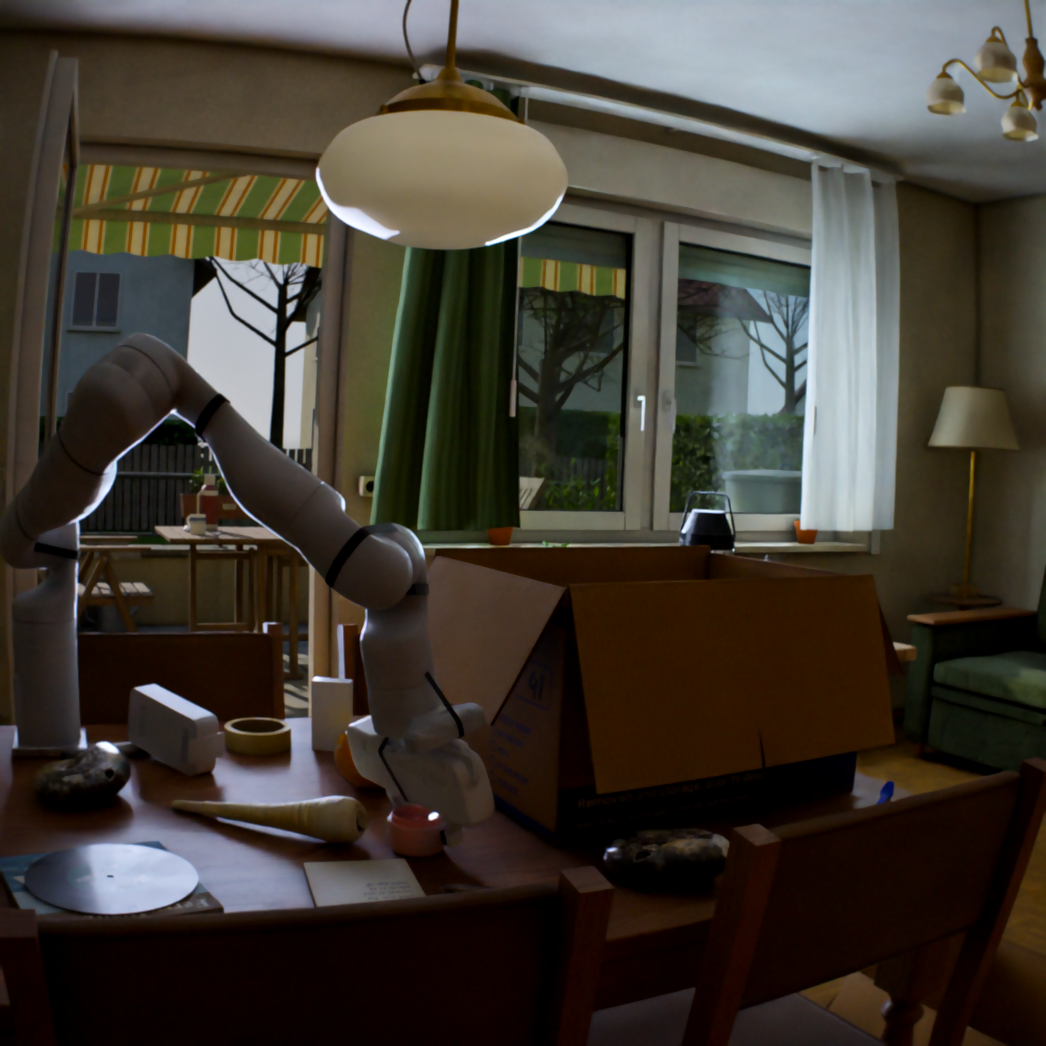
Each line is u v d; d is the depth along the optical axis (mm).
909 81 3246
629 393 4037
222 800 1194
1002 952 1682
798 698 1204
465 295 3373
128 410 957
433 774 1032
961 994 1033
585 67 3418
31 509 1165
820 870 857
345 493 3480
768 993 875
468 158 1071
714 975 824
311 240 5050
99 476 1065
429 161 1067
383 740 1072
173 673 1597
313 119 3315
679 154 3956
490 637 1168
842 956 906
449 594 1303
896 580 4649
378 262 3466
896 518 4619
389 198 1104
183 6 2804
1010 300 4614
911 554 4682
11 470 2172
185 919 613
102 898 855
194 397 1014
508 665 1107
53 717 1285
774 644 1205
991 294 4721
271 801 1208
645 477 4115
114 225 4598
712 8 2829
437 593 1331
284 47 3220
